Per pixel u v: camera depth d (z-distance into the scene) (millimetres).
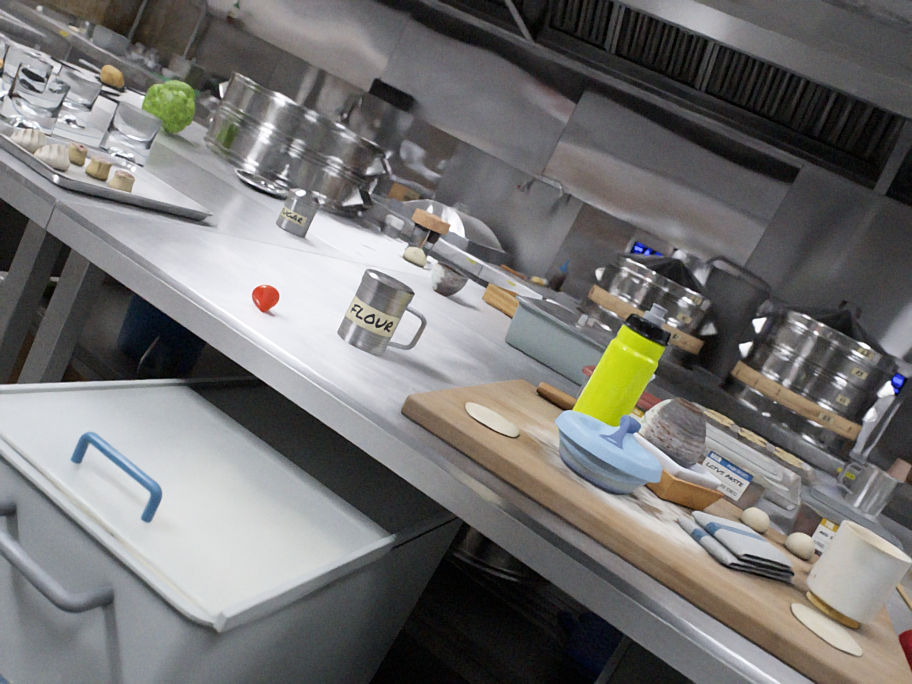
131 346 2232
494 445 885
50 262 1141
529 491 861
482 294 2365
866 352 3018
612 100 4188
